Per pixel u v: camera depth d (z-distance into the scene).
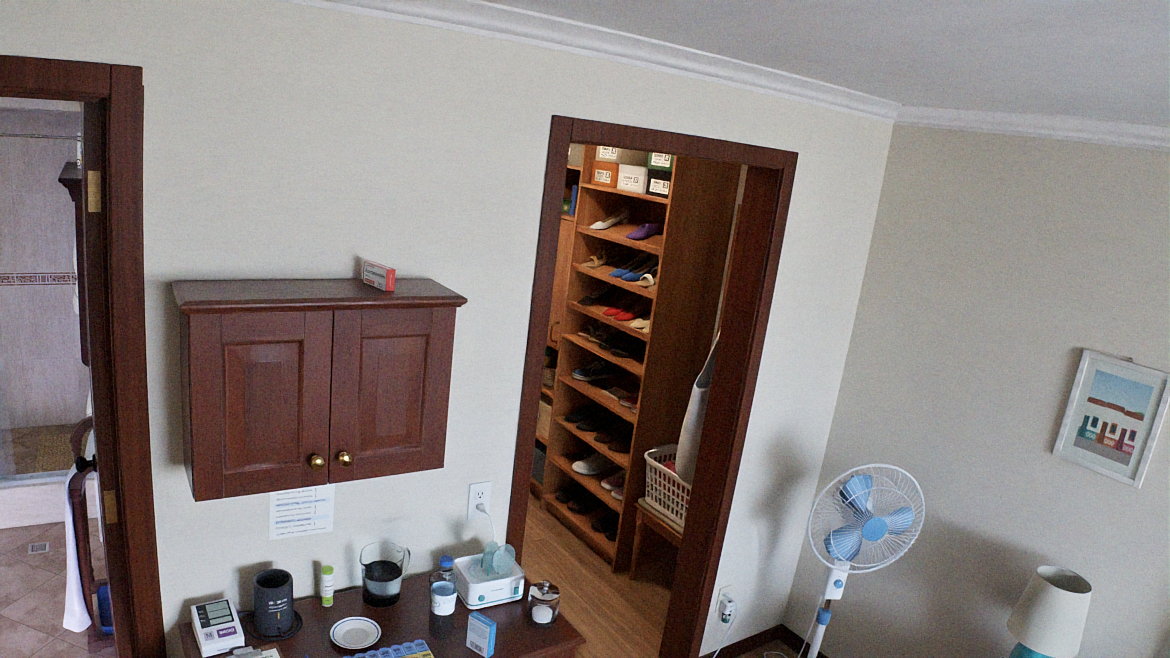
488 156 1.850
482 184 1.863
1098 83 1.502
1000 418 2.400
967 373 2.497
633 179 3.461
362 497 1.925
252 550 1.797
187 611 1.744
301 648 1.705
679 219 3.241
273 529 1.812
